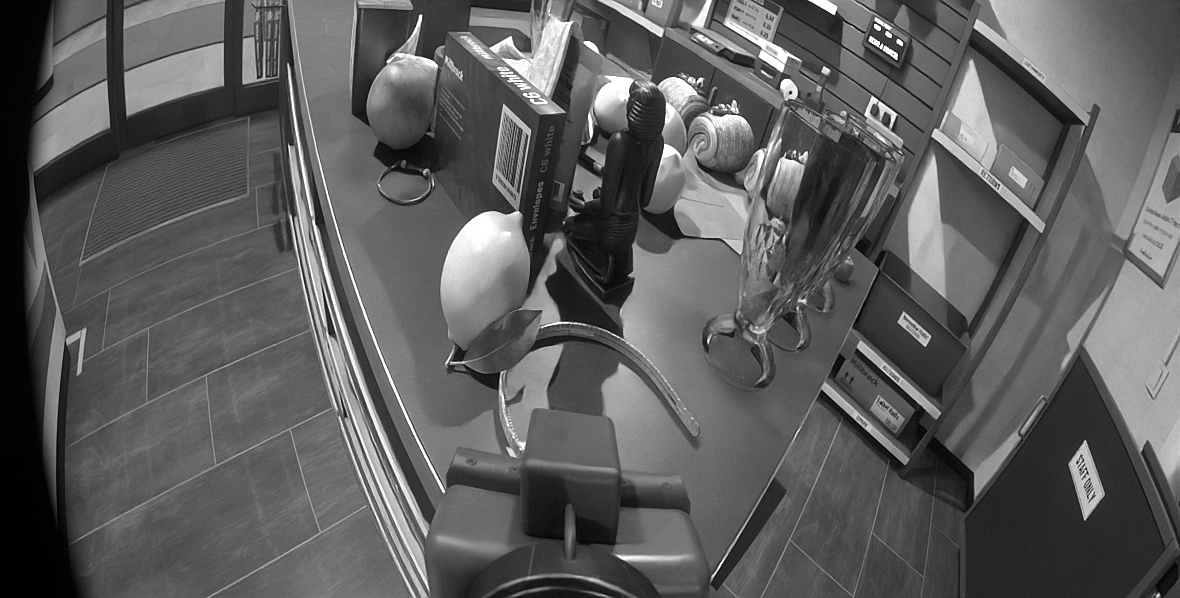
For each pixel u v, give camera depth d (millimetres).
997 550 1176
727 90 1961
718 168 701
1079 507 848
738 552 931
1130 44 1198
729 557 950
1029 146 1604
